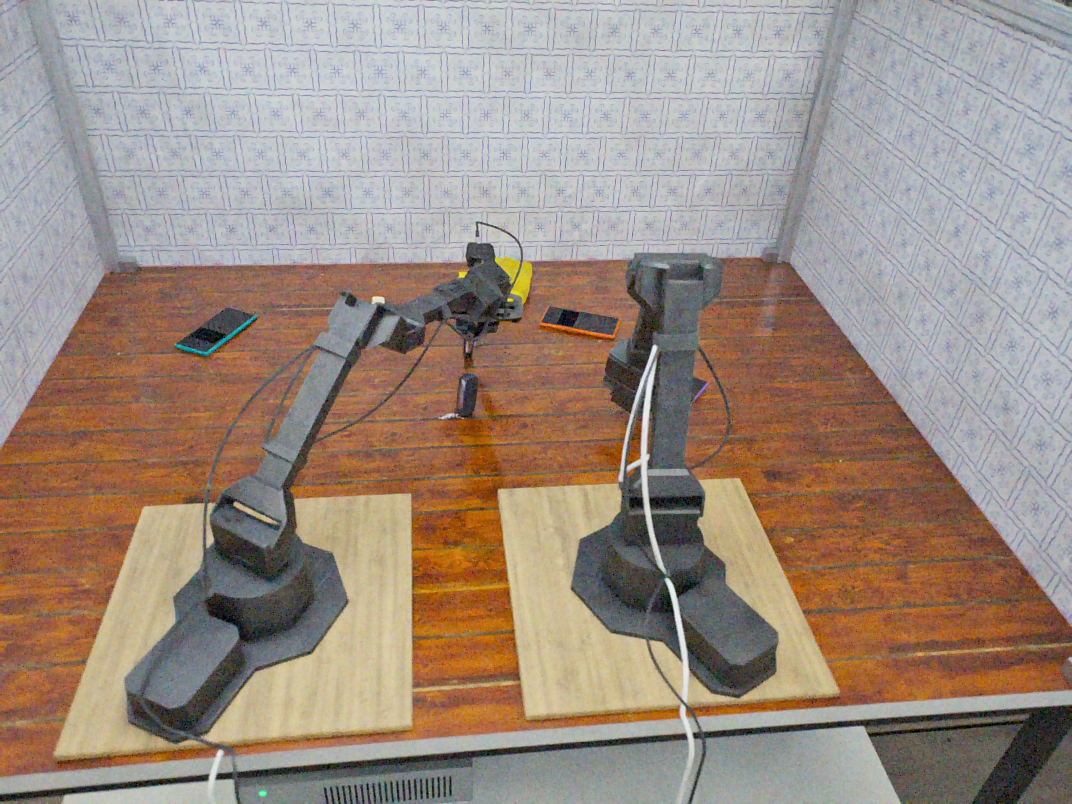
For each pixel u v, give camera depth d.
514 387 1.512
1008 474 1.242
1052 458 1.155
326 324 1.653
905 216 1.481
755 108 1.753
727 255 1.952
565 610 1.101
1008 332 1.232
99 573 1.133
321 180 1.738
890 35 1.513
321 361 1.053
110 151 1.657
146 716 0.941
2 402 1.334
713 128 1.768
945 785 1.819
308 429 1.027
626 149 1.773
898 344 1.514
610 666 1.035
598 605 1.098
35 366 1.448
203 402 1.438
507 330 1.664
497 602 1.120
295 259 1.835
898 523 1.275
